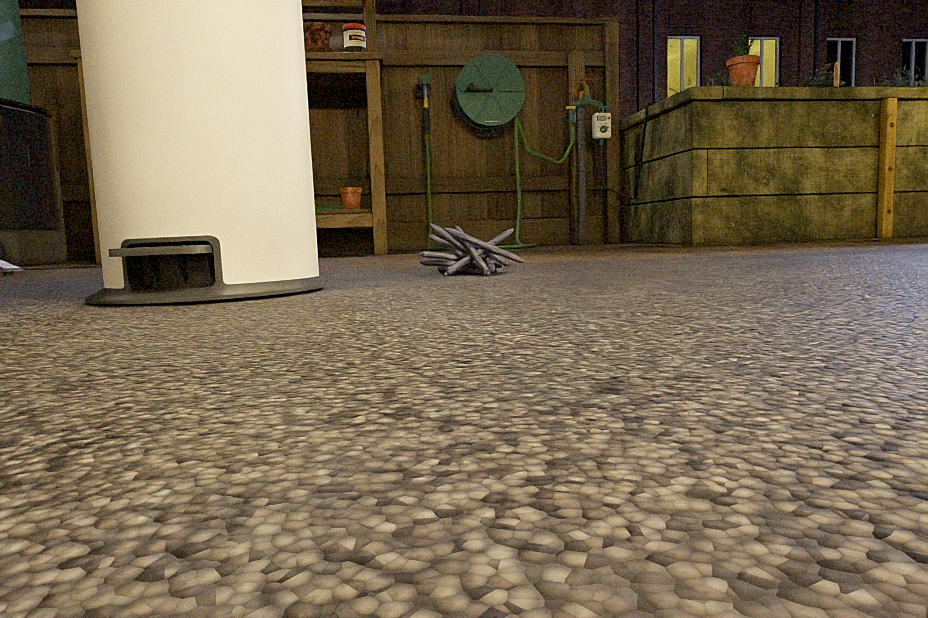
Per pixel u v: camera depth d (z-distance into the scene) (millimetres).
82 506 158
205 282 759
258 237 747
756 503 147
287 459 187
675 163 2931
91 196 2658
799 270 921
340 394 264
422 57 3341
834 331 382
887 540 128
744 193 2820
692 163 2776
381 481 168
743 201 2824
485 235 3518
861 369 279
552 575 119
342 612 109
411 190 3402
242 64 726
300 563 126
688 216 2830
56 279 1389
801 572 117
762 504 146
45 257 2936
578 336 394
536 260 1586
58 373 329
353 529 140
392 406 243
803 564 120
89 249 3241
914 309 467
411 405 243
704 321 441
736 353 324
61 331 498
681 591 112
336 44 3314
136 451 199
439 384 277
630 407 231
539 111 3499
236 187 729
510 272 1103
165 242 734
